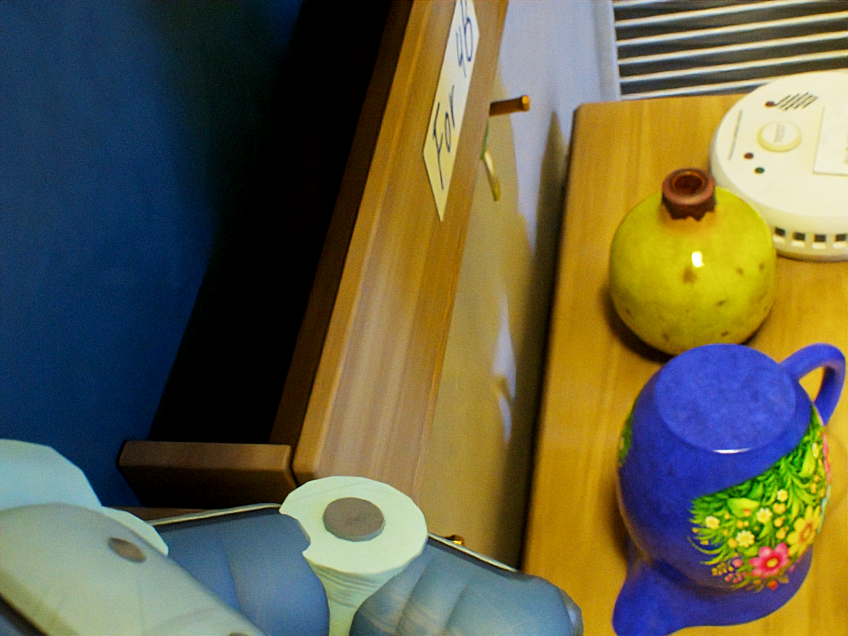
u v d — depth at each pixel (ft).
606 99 3.943
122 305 0.730
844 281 2.295
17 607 0.187
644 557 1.874
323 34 1.095
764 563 1.745
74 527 0.205
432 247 0.955
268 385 0.962
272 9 0.972
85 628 0.185
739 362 1.741
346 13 1.161
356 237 0.800
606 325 2.345
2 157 0.609
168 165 0.790
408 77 0.900
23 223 0.627
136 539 0.219
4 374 0.610
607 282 2.415
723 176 2.366
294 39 1.021
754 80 4.237
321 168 1.089
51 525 0.201
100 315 0.704
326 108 1.103
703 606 1.883
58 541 0.198
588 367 2.289
